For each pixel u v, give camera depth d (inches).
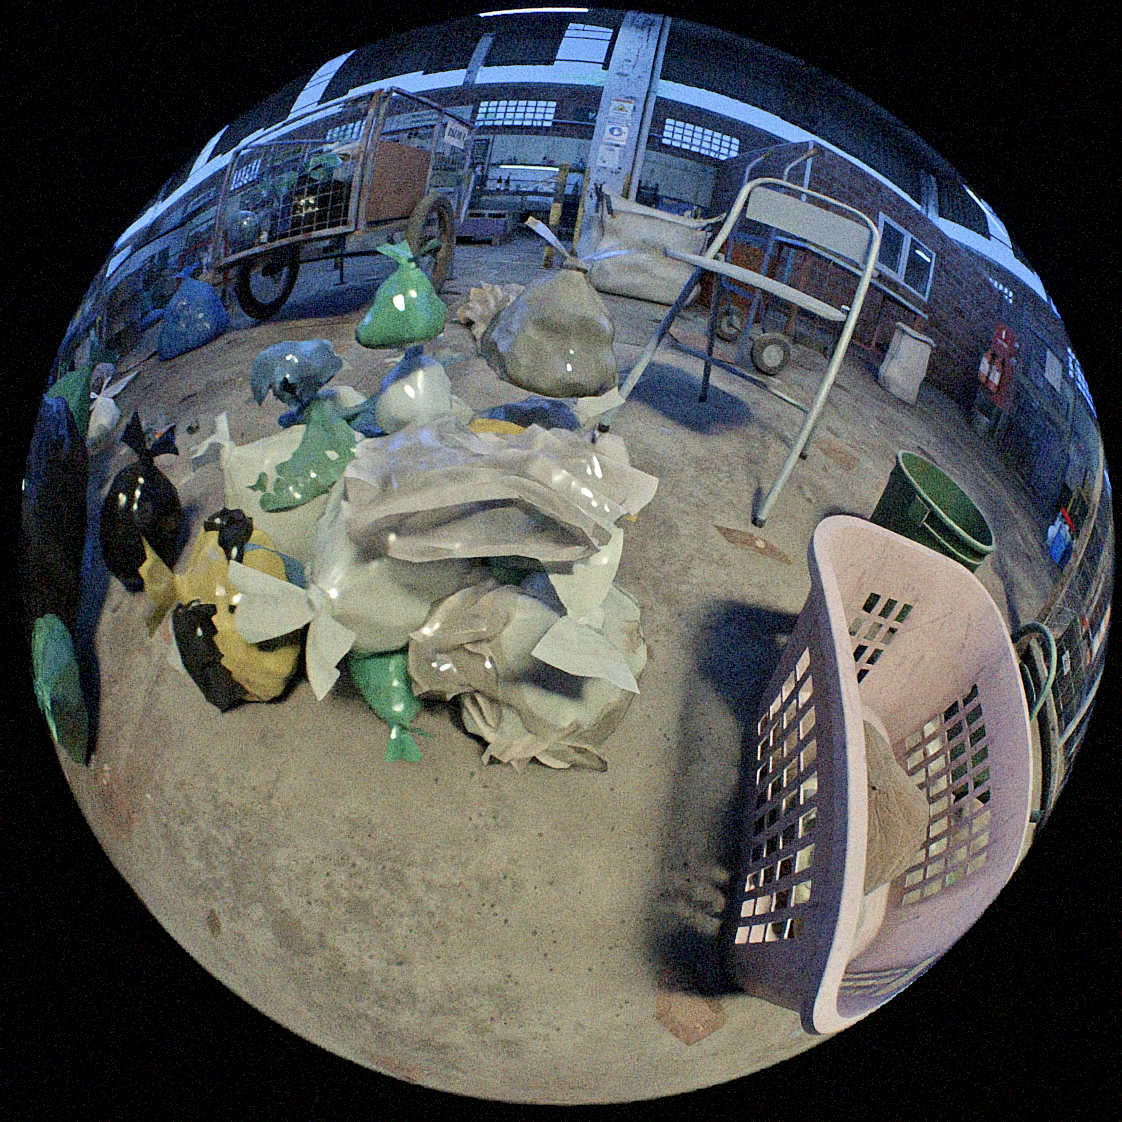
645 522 32.13
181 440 32.91
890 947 8.22
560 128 214.89
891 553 17.37
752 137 197.44
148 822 9.67
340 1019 6.31
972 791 11.34
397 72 142.00
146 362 55.20
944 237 101.79
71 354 43.87
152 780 11.80
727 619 26.62
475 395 43.13
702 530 32.51
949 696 16.80
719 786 18.77
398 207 49.54
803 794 13.60
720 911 13.89
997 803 8.71
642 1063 6.66
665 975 11.36
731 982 10.69
